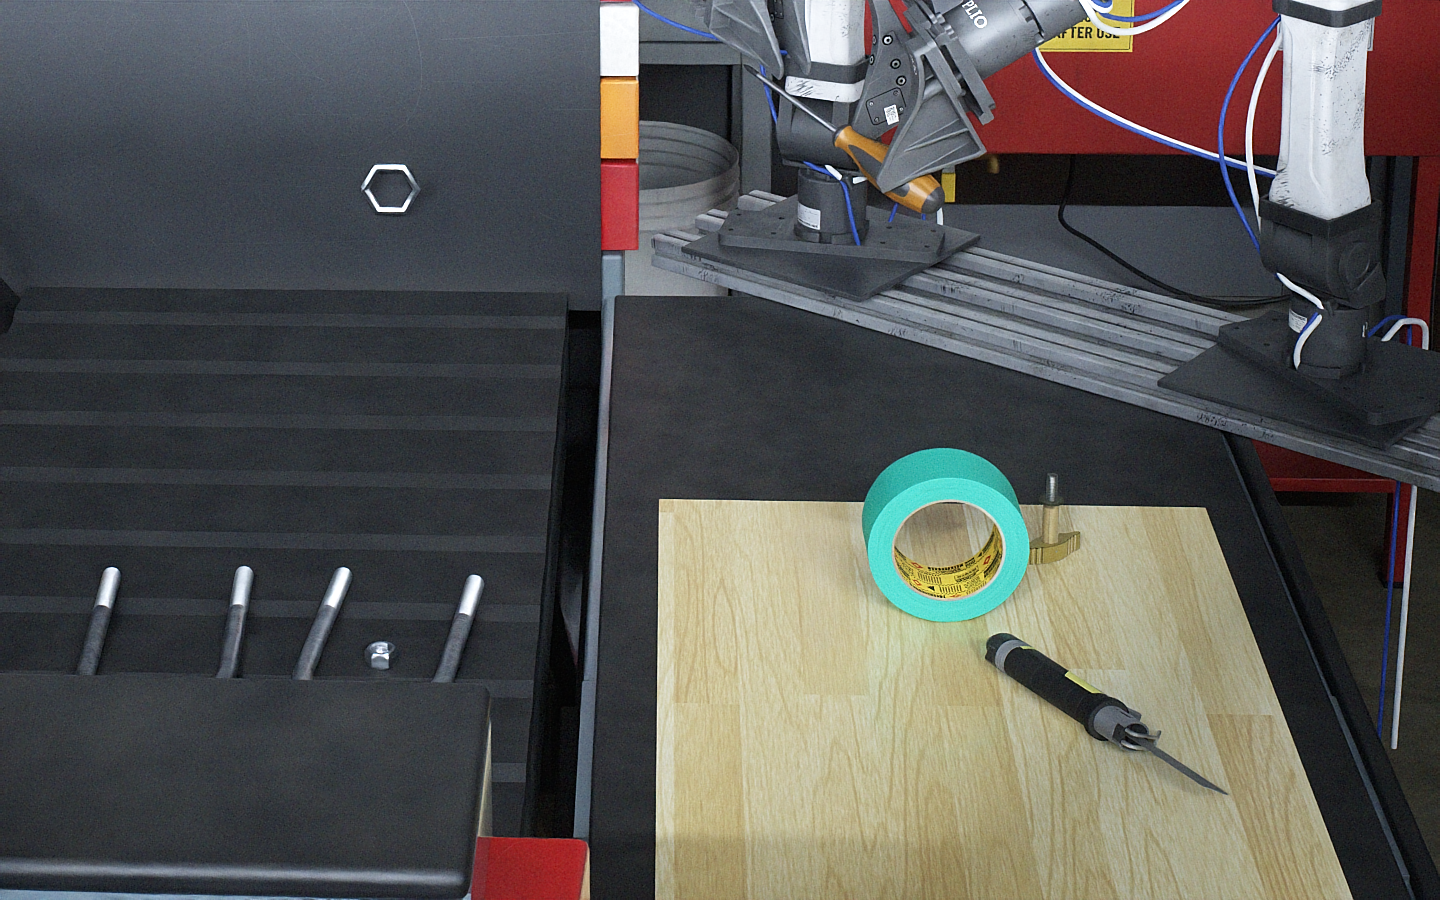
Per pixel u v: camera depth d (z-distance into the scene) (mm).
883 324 2689
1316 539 4250
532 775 2100
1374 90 3903
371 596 2237
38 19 2782
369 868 975
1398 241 4606
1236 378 2493
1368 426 2399
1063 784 1964
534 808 2132
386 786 1021
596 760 2010
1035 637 2152
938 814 1933
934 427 2501
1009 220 4707
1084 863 1877
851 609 2197
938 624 2173
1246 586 2225
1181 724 2033
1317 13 2364
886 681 2096
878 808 1941
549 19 2744
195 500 2397
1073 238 4708
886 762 1995
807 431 2498
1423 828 3541
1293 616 2180
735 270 2788
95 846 990
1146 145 3948
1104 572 2244
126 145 2810
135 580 2269
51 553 2330
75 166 2820
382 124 2785
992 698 2071
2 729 1062
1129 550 2277
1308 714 2049
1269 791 1951
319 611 2191
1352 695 2071
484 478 2430
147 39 2779
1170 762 1950
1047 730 2030
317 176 2804
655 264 2852
